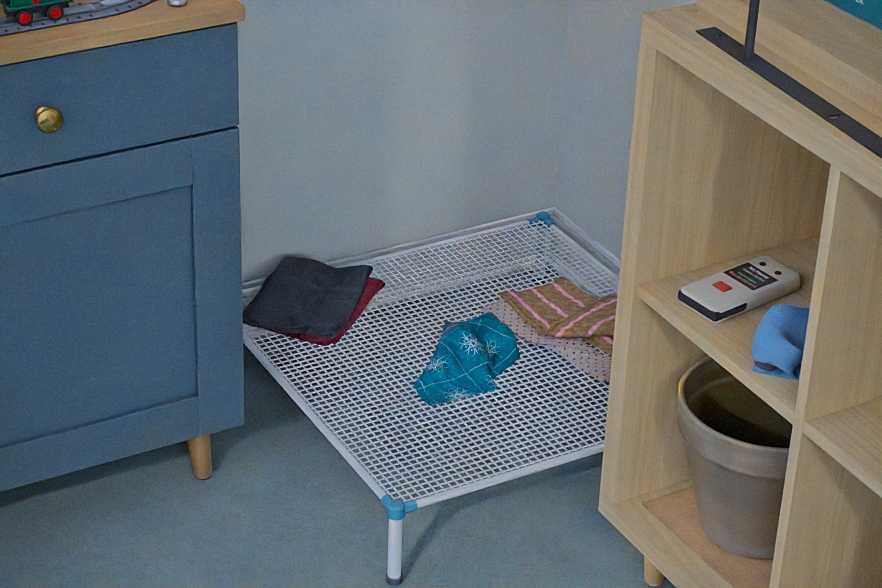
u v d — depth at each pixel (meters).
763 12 2.466
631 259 2.702
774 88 2.375
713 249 2.754
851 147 2.253
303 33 3.271
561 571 2.974
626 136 3.442
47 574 2.929
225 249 2.881
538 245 3.625
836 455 2.415
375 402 3.327
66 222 2.744
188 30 2.683
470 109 3.506
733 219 2.746
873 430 2.443
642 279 2.715
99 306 2.832
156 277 2.856
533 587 2.940
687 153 2.649
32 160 2.666
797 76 2.405
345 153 3.420
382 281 3.370
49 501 3.074
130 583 2.918
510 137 3.578
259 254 3.430
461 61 3.450
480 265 3.455
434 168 3.527
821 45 2.389
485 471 2.957
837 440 2.423
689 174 2.668
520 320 3.303
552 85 3.570
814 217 2.822
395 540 2.893
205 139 2.781
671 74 2.573
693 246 2.733
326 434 3.026
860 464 2.383
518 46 3.494
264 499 3.096
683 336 2.803
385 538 3.025
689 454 2.757
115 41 2.637
